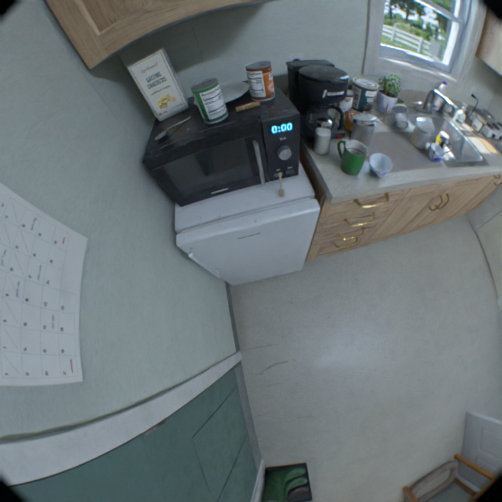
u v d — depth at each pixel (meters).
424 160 0.525
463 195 0.735
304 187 0.642
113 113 0.412
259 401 1.074
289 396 1.055
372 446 0.735
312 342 1.174
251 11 0.353
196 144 0.460
